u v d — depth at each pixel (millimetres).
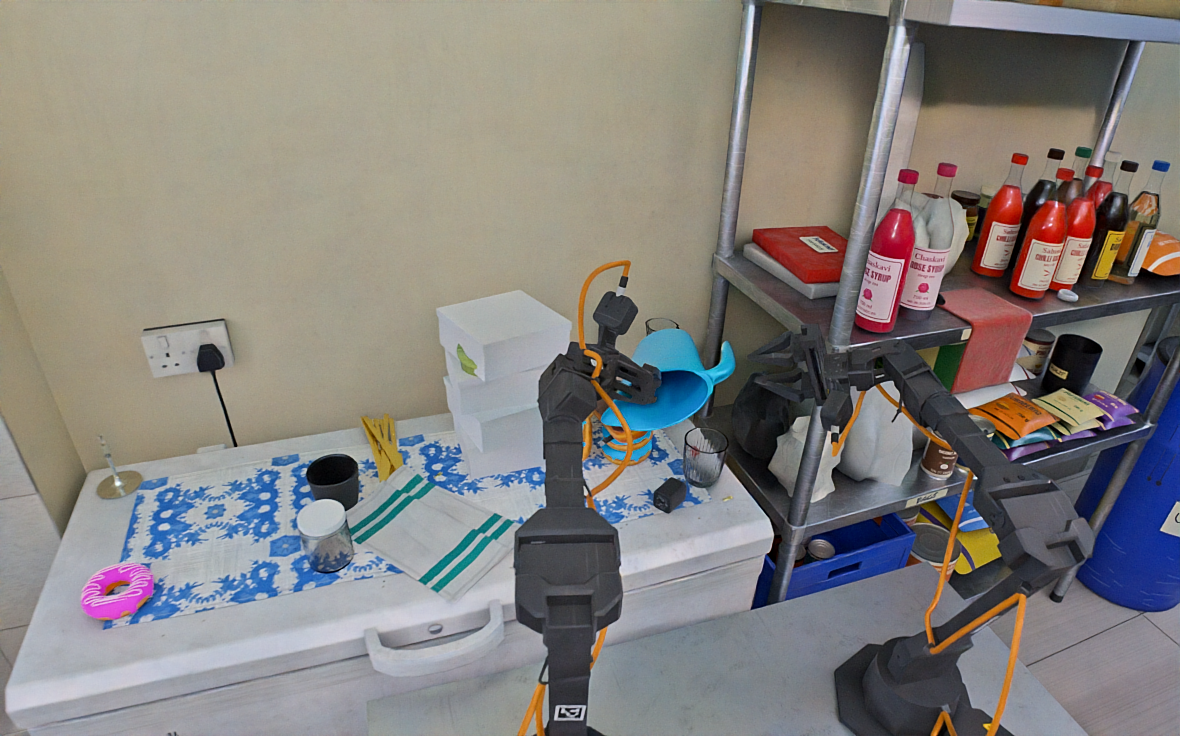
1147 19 973
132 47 1029
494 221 1386
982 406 1676
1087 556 702
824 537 2070
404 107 1221
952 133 1665
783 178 1564
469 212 1359
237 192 1191
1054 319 1393
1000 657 1088
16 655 1264
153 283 1213
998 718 719
